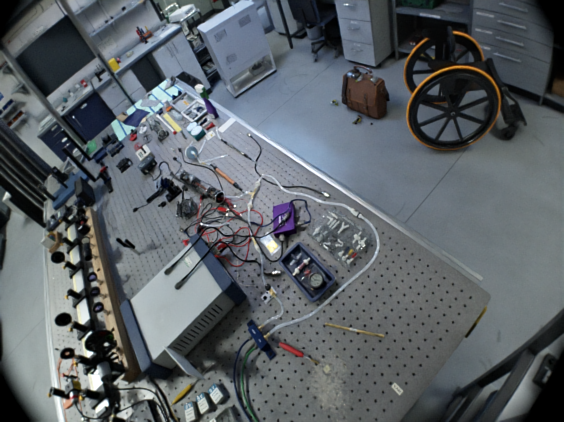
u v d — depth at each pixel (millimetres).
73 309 1065
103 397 760
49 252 1368
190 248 888
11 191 2038
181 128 1611
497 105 1644
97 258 1123
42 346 2212
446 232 1658
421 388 571
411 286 706
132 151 1665
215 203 1139
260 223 997
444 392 1211
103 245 1224
